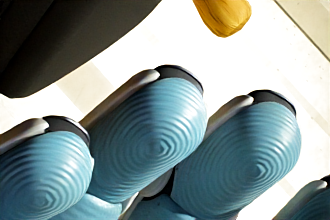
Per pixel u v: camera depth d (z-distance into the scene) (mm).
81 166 121
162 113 131
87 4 303
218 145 145
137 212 156
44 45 328
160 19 625
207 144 147
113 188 141
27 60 339
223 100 619
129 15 353
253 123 143
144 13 380
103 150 137
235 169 145
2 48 340
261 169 143
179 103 132
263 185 147
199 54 635
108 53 557
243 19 453
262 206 593
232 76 643
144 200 158
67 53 342
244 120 143
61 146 120
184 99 133
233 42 663
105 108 139
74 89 548
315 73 699
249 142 142
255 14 695
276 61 673
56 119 124
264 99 147
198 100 135
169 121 132
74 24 315
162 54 613
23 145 120
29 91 363
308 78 691
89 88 547
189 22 647
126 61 591
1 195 121
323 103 679
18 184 120
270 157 143
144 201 157
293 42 704
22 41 333
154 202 155
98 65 547
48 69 348
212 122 148
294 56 695
